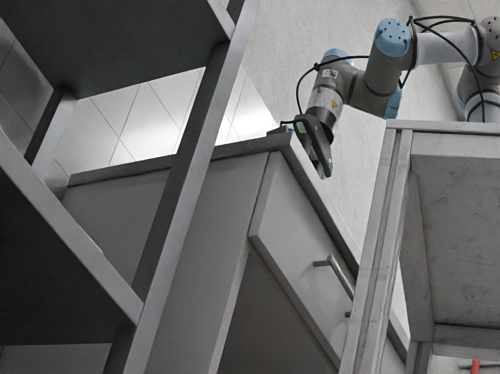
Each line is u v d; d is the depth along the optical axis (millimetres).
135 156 1746
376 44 1481
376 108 1575
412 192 1207
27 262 1032
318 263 1363
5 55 1462
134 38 1373
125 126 1727
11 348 1374
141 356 1066
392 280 1079
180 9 1300
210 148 1240
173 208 1160
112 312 1059
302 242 1344
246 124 2126
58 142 1475
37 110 1519
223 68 1290
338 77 1570
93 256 1012
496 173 1130
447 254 1346
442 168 1153
